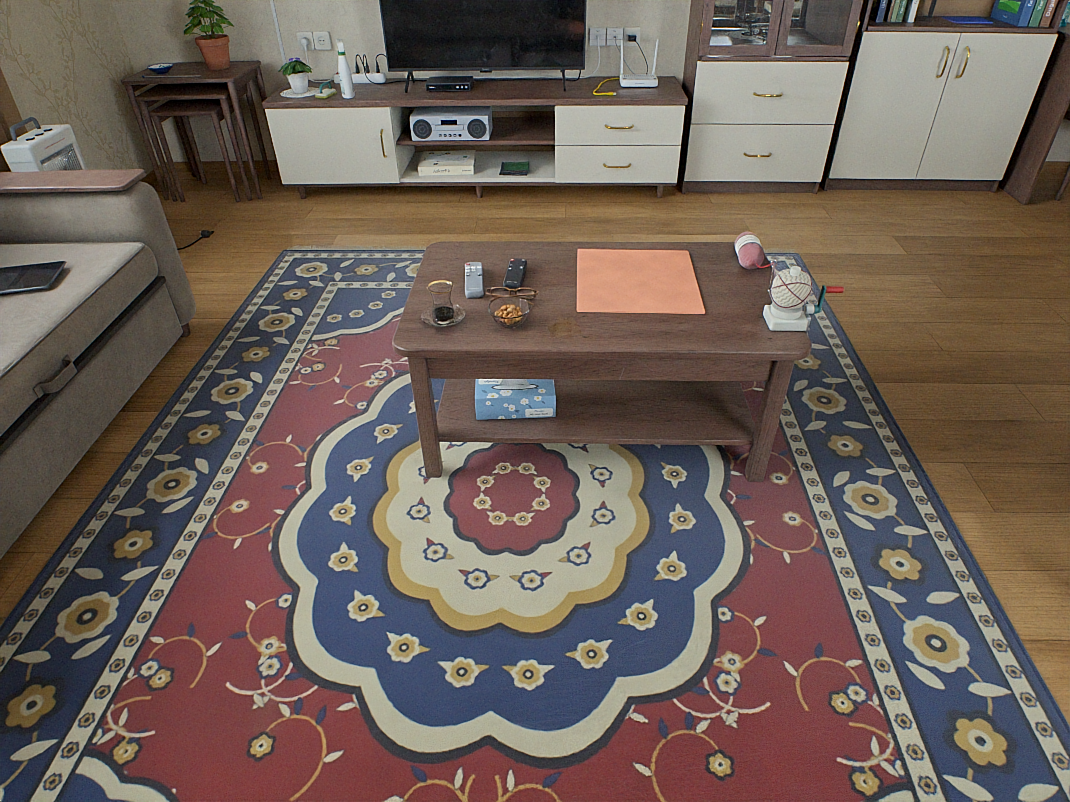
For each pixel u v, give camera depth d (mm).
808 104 3248
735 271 1899
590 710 1375
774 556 1676
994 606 1548
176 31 3498
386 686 1421
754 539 1719
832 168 3480
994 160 3421
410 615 1557
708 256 1974
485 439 1855
